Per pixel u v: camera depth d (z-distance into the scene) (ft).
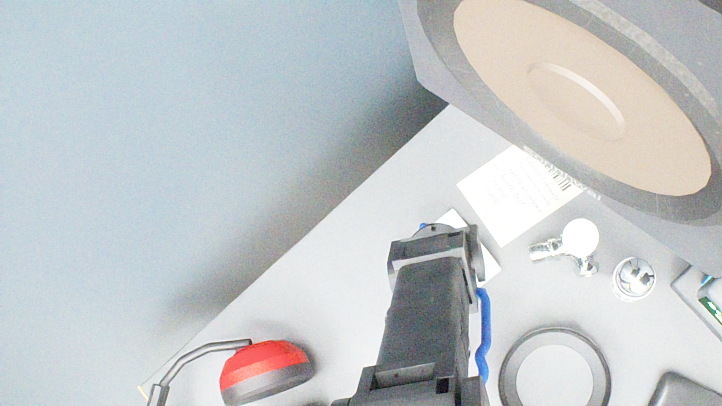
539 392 2.476
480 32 0.855
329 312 2.689
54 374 2.614
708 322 2.328
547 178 2.598
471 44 0.902
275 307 2.738
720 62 0.592
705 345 2.379
